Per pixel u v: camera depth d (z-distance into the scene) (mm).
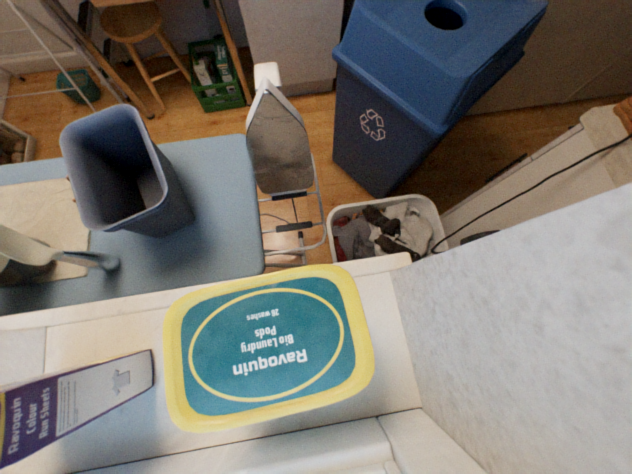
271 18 1157
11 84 1707
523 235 118
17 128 1486
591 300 93
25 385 162
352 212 1235
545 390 119
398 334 297
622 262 82
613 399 91
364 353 182
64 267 470
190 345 185
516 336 131
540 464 128
